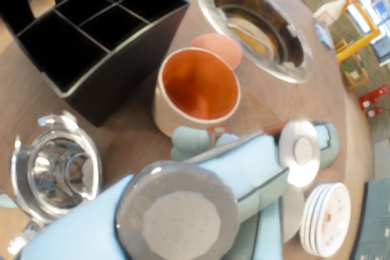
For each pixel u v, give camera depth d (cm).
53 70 15.4
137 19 12.6
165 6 15.6
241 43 30.6
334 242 17.6
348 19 154.2
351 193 147.8
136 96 20.8
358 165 171.9
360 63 178.1
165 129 18.3
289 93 31.6
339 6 48.1
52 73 15.5
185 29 27.2
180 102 22.5
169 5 15.3
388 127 193.4
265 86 29.4
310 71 38.3
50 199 9.5
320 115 34.2
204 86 21.9
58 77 17.0
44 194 9.3
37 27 9.5
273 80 30.9
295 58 45.2
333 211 21.3
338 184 19.5
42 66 13.3
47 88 16.6
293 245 21.3
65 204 10.5
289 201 17.4
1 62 13.9
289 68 34.8
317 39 51.5
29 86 15.6
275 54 53.7
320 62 44.3
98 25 12.3
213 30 29.5
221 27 30.3
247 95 25.3
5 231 40.2
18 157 7.5
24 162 8.3
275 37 52.6
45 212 7.9
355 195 151.5
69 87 17.3
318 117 33.6
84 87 9.3
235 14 52.7
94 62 13.4
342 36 182.1
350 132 182.3
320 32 52.4
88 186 15.7
